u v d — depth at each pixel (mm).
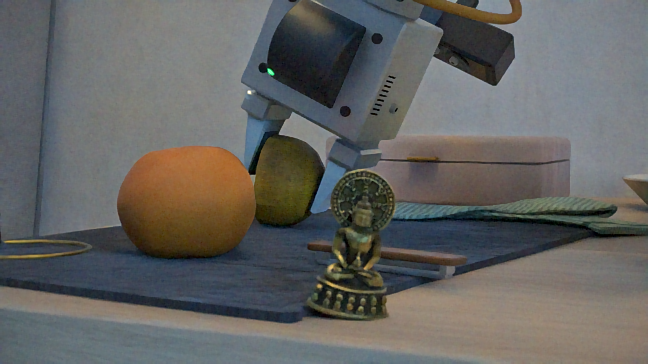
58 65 1215
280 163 594
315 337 325
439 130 1014
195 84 1134
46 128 1130
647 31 925
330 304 354
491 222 656
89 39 1193
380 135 590
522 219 656
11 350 378
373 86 554
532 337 328
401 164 811
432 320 354
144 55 1161
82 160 1207
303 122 1079
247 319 353
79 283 404
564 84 959
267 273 434
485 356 301
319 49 543
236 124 1114
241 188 469
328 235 576
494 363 298
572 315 365
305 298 374
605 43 941
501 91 985
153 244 463
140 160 475
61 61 1213
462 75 1001
